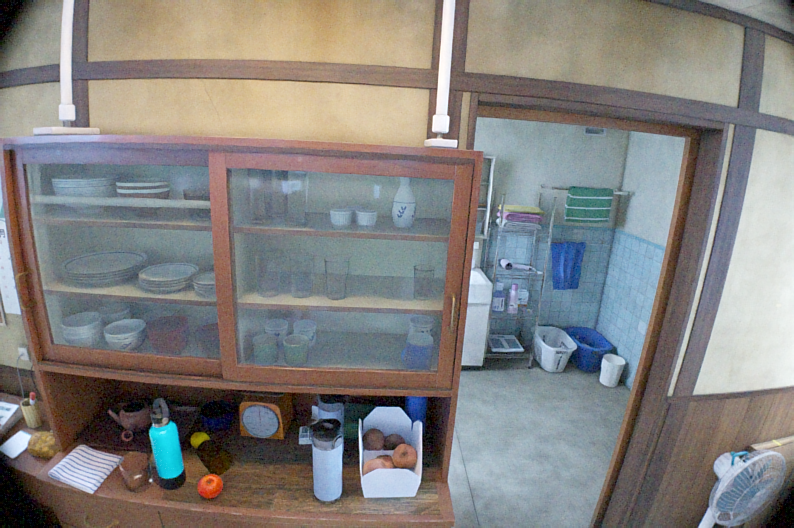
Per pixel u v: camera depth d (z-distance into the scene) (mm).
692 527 1809
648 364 1669
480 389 3230
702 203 1406
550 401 3105
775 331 1528
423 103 1241
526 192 3564
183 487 1063
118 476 1061
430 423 1448
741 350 1538
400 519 1037
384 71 1205
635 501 1716
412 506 1080
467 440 2630
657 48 1226
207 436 1227
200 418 1370
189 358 1060
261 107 1220
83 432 1209
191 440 1209
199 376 1070
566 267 3635
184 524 1024
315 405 1473
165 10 1129
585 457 2490
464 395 3137
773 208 1386
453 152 931
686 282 1476
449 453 1145
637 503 1715
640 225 3292
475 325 3354
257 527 1032
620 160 3530
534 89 1239
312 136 1250
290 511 1033
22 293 968
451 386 1102
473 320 3342
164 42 1153
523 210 3336
